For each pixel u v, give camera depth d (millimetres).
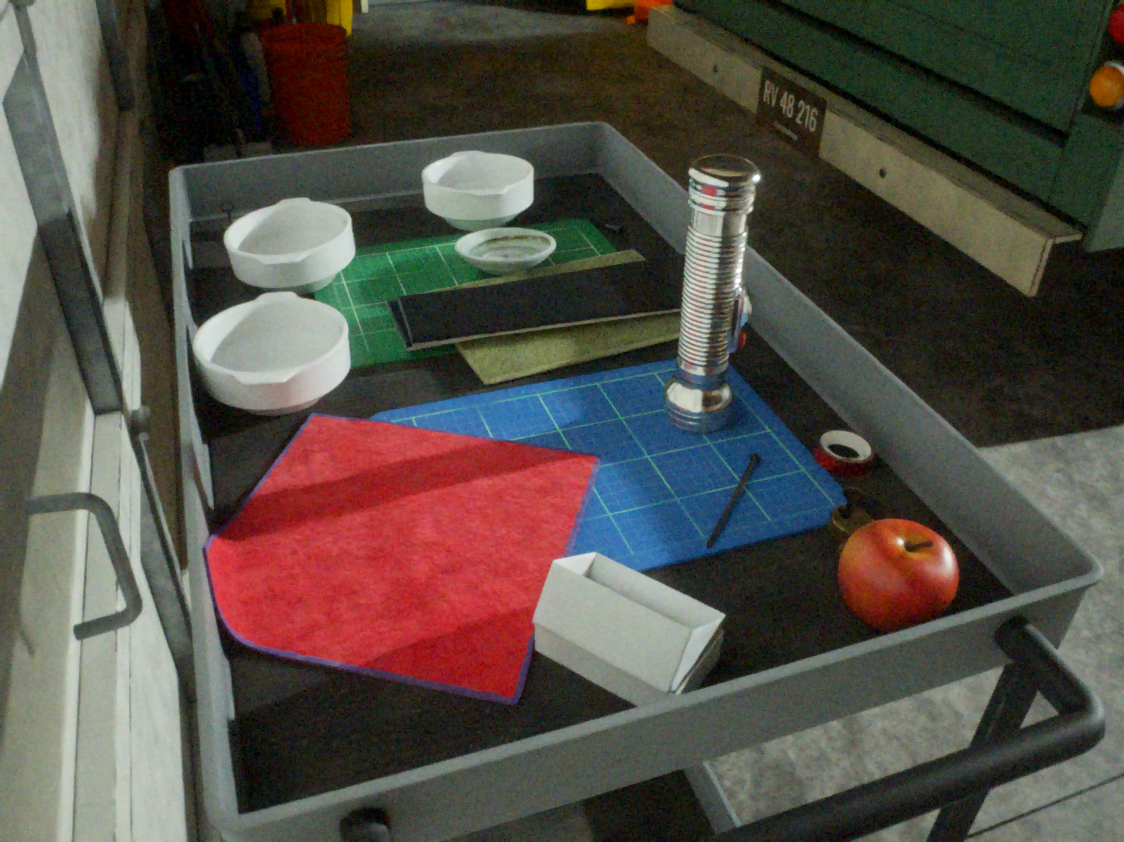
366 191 1081
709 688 469
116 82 1938
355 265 945
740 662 557
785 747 1473
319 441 715
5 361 754
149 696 1105
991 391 2282
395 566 609
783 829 424
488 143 1098
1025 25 1749
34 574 725
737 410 756
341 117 3509
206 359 707
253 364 784
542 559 615
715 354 695
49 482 828
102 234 1426
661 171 1009
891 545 548
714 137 3653
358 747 505
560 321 822
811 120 2305
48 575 765
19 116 903
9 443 723
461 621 573
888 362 2377
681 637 497
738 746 506
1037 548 583
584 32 4881
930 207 1965
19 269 856
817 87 2368
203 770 426
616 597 514
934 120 2032
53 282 1000
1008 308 2616
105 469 1020
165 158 3137
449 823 458
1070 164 1715
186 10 3449
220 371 697
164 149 3121
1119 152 1610
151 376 1733
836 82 2333
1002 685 631
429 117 3779
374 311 872
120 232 1492
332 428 728
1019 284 1771
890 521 566
